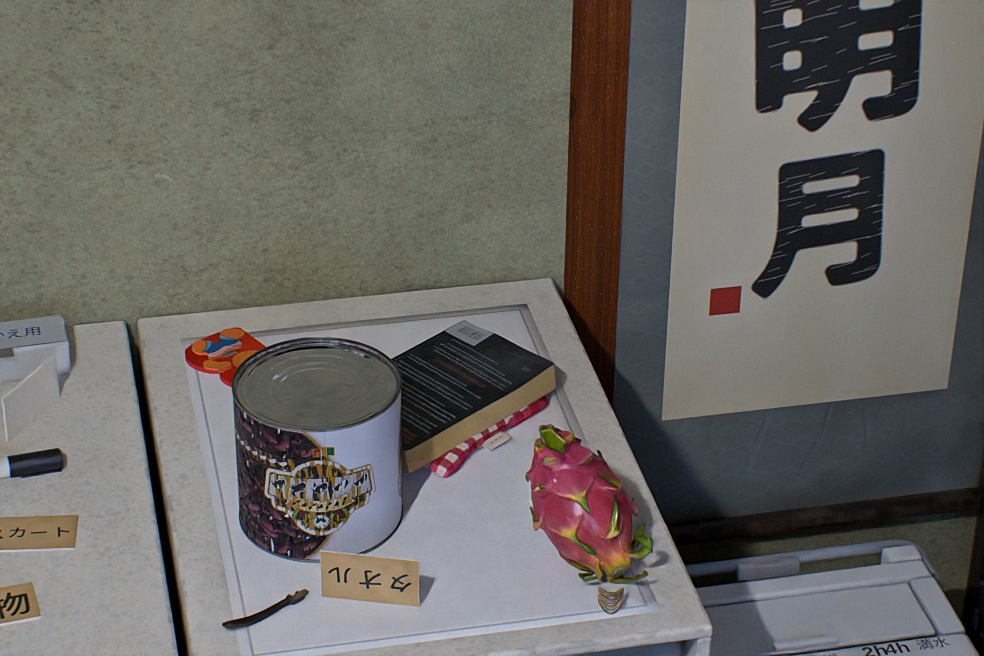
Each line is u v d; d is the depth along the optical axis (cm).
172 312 215.9
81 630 176.9
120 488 192.3
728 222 222.6
